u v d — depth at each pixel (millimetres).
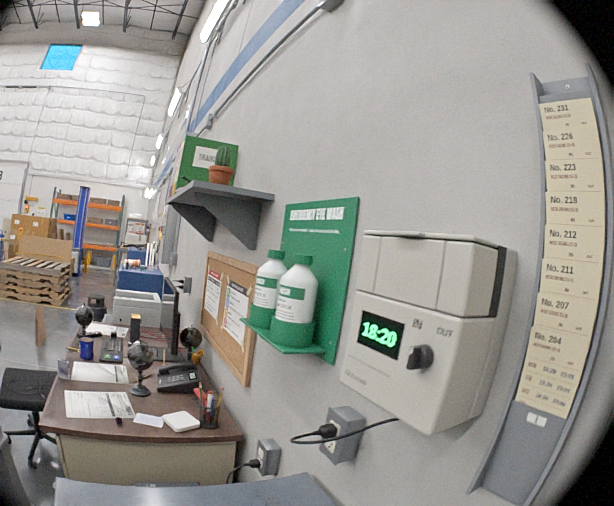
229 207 1210
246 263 1267
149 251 5504
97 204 9803
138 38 10351
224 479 1117
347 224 746
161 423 1079
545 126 297
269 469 886
